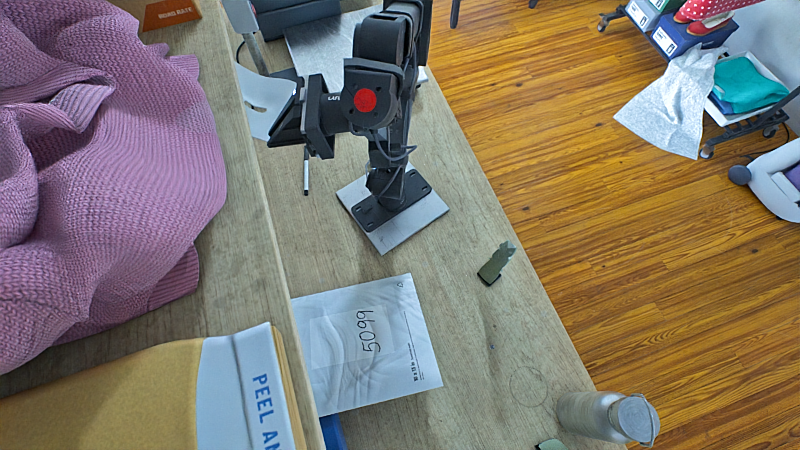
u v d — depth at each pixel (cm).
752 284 172.1
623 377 157.0
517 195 192.2
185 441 24.7
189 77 40.3
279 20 109.8
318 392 67.9
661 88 207.3
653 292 171.2
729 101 182.6
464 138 99.9
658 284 172.7
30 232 27.1
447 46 235.3
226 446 26.1
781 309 167.4
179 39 48.4
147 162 33.8
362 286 83.1
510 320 80.7
